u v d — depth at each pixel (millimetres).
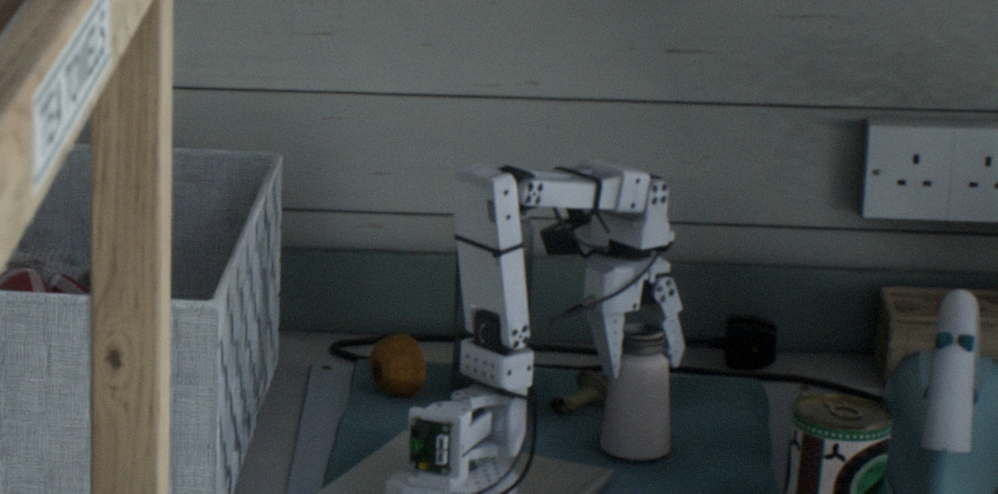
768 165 2723
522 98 2742
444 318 2792
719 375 2680
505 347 2349
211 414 2269
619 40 2711
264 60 2765
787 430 2533
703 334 2759
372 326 2805
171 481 2292
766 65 2697
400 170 2776
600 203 2355
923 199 2674
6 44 1002
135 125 1326
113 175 1334
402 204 2785
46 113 991
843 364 2716
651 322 2455
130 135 1327
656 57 2710
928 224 2716
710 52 2701
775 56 2694
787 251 2743
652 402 2437
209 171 2686
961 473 2297
